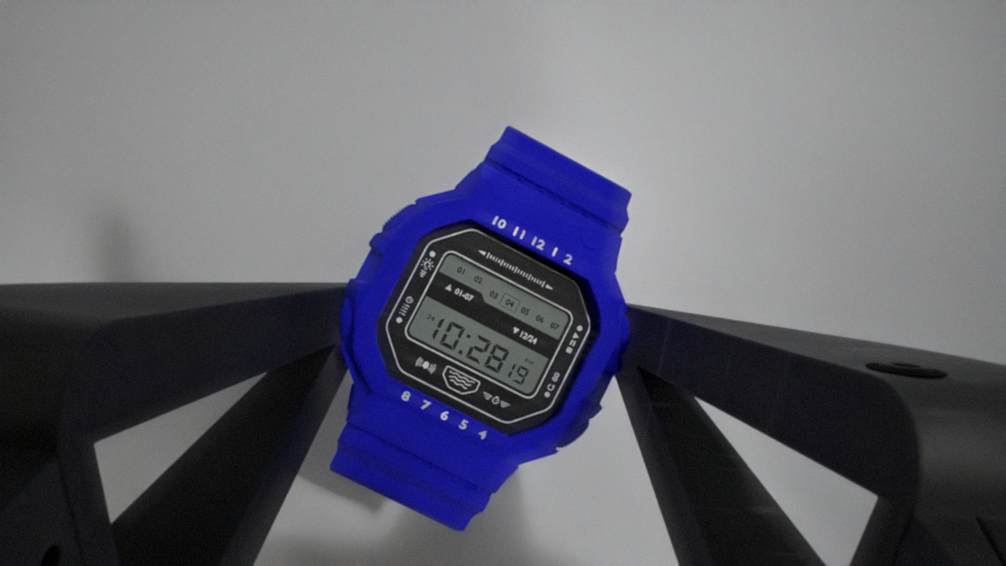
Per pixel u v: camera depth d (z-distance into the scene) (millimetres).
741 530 82
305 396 95
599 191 108
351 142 168
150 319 54
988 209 187
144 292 67
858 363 57
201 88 164
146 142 162
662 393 102
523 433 97
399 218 99
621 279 174
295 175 166
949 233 185
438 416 96
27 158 159
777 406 65
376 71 169
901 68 185
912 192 184
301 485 164
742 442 177
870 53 184
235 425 90
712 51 179
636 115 176
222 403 163
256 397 94
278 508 89
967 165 186
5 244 158
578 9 175
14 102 159
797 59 182
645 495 173
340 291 105
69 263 160
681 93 178
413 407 96
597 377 99
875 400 51
